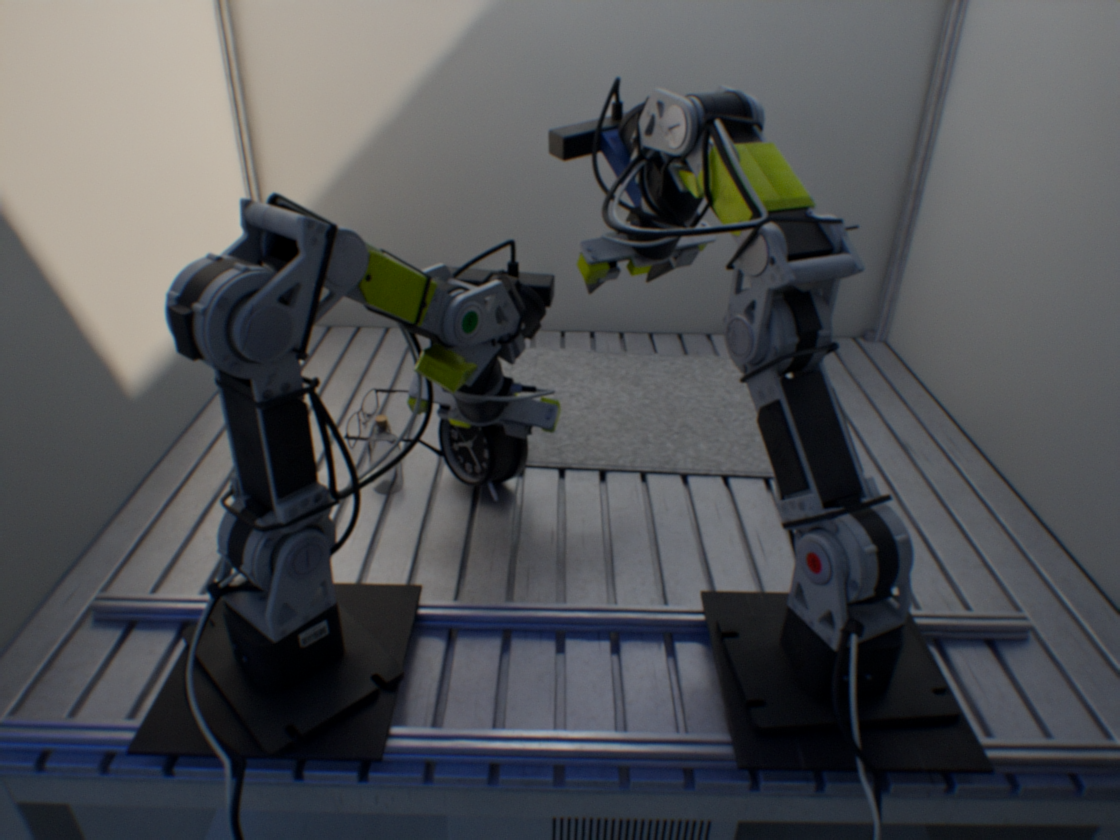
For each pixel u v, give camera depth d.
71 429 0.847
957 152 1.178
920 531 0.940
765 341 0.653
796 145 1.275
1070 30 0.916
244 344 0.524
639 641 0.770
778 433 0.661
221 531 0.632
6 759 0.640
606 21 1.190
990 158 1.086
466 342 0.697
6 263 0.740
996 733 0.681
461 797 0.664
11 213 0.745
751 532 0.925
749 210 0.637
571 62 1.219
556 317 1.428
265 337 0.533
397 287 0.622
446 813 0.676
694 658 0.752
